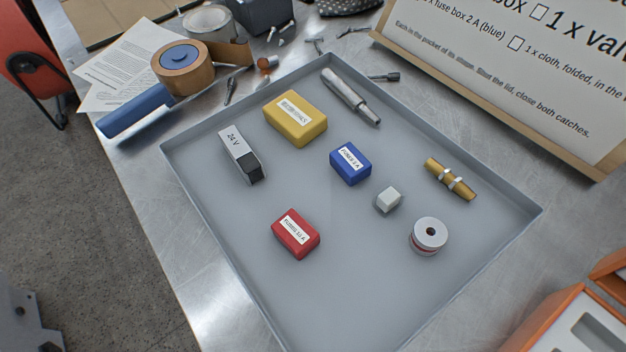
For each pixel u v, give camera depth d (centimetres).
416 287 38.7
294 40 67.9
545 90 46.0
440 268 39.7
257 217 45.4
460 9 52.0
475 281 38.9
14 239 143.3
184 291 40.8
